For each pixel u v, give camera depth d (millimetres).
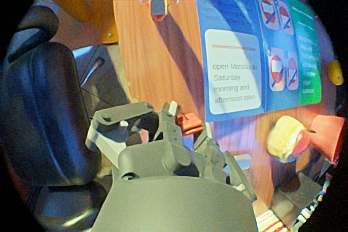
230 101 196
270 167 248
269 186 264
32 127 343
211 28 172
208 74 183
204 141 149
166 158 84
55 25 313
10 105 307
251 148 226
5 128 315
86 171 416
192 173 89
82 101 450
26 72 306
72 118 389
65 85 369
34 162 363
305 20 193
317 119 242
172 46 174
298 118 238
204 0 162
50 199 624
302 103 231
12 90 301
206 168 96
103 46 814
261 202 274
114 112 94
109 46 821
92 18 746
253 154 230
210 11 166
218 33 175
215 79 186
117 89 885
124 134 95
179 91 187
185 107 193
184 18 169
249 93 201
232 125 210
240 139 218
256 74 198
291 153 179
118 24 158
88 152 426
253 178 245
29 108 328
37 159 363
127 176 65
